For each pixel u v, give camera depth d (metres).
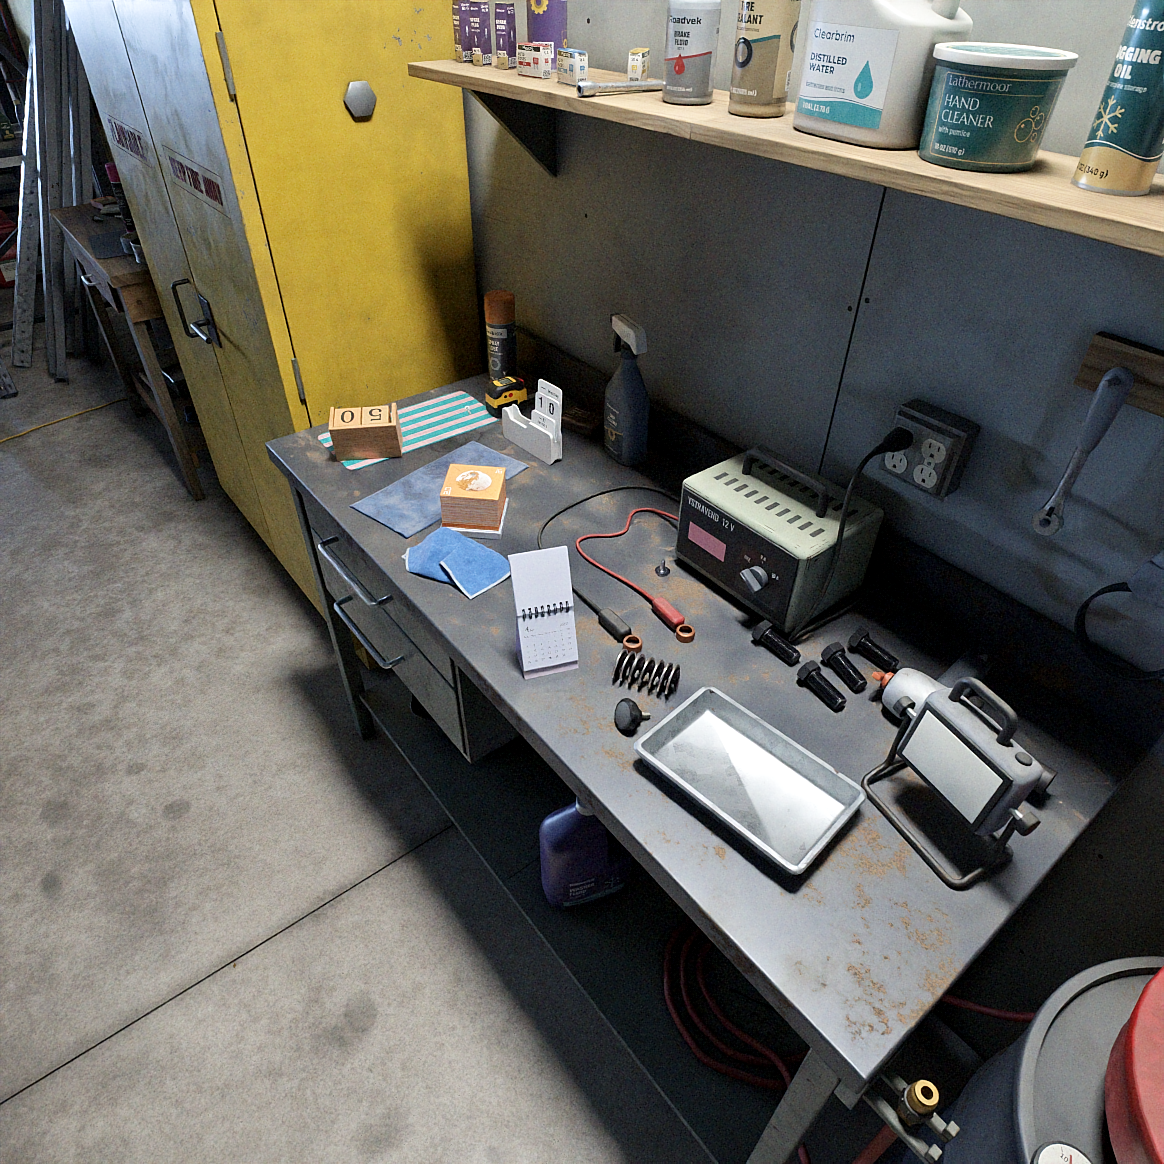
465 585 1.204
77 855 1.830
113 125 1.977
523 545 1.296
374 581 1.402
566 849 1.426
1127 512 0.906
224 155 1.382
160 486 3.053
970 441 1.010
